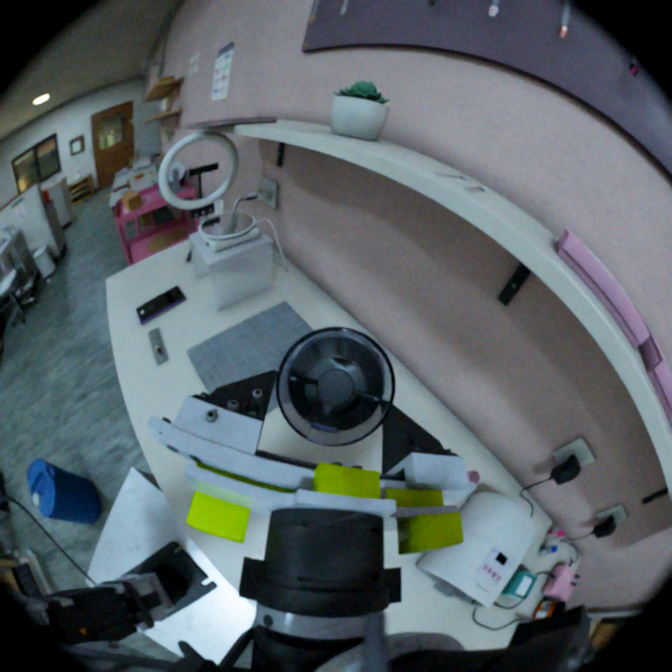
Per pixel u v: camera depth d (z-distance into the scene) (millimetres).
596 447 242
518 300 323
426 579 289
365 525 85
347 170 451
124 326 518
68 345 1114
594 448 246
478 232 327
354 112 235
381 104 226
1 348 729
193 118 865
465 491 131
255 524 336
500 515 304
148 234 1356
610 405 212
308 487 99
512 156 214
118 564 201
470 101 200
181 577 242
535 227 189
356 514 88
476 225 165
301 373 181
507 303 335
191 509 88
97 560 177
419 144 312
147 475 398
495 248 317
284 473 101
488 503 341
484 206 153
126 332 509
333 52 264
